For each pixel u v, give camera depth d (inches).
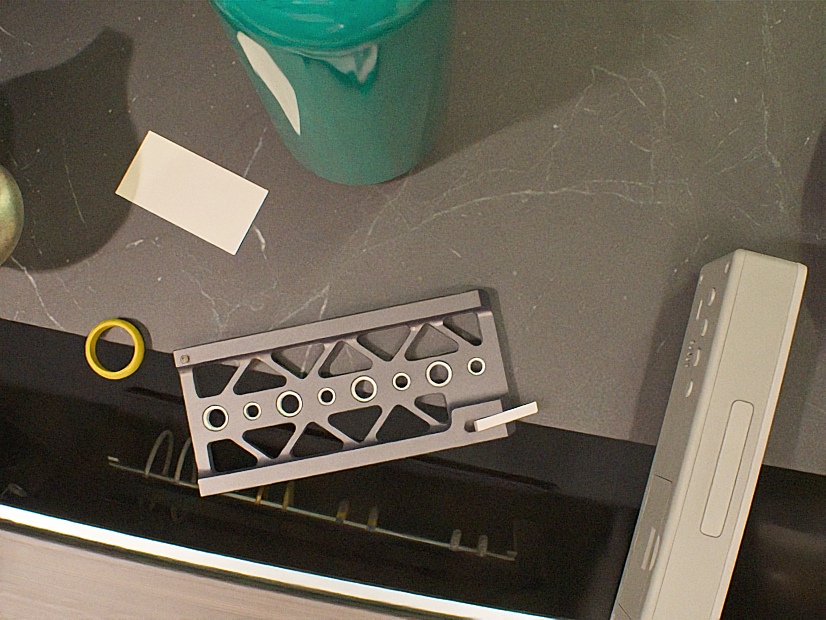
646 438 17.81
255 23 10.73
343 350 17.93
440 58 13.45
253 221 18.13
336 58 11.22
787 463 17.77
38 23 18.45
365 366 17.90
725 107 18.35
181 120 18.29
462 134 18.28
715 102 18.36
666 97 18.36
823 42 18.48
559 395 17.87
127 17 18.47
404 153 16.44
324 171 17.13
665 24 18.49
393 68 12.14
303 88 12.39
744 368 15.53
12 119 18.28
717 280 16.41
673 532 15.37
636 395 17.87
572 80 18.38
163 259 18.06
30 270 18.03
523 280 18.05
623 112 18.33
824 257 18.11
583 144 18.28
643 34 18.47
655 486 16.91
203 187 18.13
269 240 18.10
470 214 18.15
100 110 18.30
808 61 18.44
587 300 18.02
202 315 17.97
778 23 18.51
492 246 18.10
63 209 18.13
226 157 18.23
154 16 18.47
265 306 17.99
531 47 18.44
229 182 18.14
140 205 18.10
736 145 18.29
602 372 17.91
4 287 18.00
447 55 13.93
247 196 18.12
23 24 18.45
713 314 16.08
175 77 18.36
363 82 12.22
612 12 18.51
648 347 17.95
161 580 17.62
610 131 18.30
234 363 17.90
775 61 18.44
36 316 17.96
